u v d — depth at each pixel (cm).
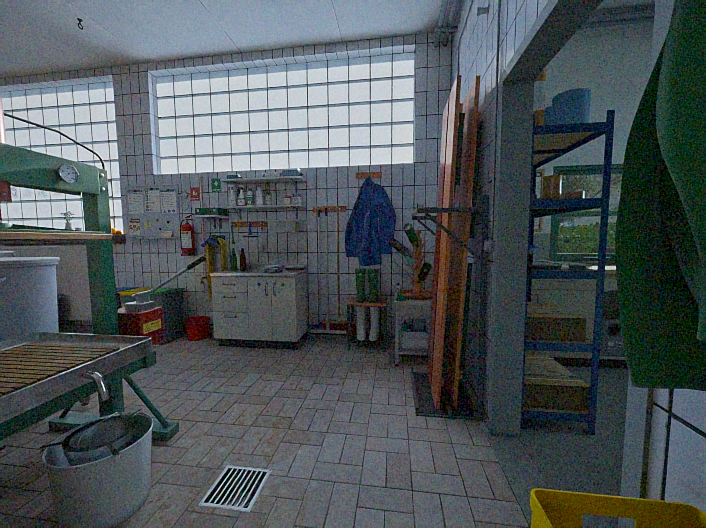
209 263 372.5
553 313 197.1
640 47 298.0
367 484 148.0
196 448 174.8
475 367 224.5
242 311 331.5
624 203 52.4
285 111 367.4
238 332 334.3
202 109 382.7
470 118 199.9
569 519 61.1
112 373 160.4
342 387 246.8
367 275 356.5
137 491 133.5
